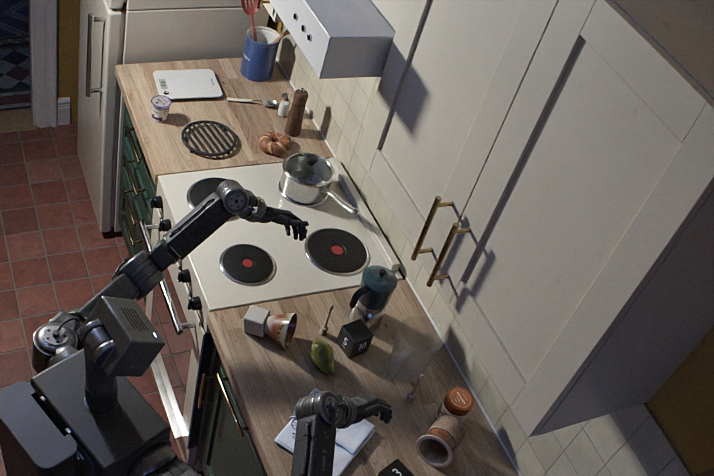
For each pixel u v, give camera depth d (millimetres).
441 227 1606
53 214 3413
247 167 2517
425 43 1541
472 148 1463
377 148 1776
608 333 1253
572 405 1437
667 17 1125
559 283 1333
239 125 2643
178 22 2710
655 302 1233
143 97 2615
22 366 2913
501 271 1471
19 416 1443
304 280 2280
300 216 2438
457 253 1573
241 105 2715
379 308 2165
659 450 1601
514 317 1462
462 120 1486
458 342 2208
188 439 2615
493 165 1417
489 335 1529
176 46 2788
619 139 1147
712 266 1219
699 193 1027
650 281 1165
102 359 1418
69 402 1559
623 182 1158
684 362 1513
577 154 1233
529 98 1294
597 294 1244
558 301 1344
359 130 2482
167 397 2772
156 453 1567
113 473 1529
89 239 3378
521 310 1439
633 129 1118
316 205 2484
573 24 1167
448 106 1517
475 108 1443
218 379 2138
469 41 1417
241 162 2528
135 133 2735
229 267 2227
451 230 1498
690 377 1505
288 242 2357
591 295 1257
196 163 2473
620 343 1303
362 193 2541
